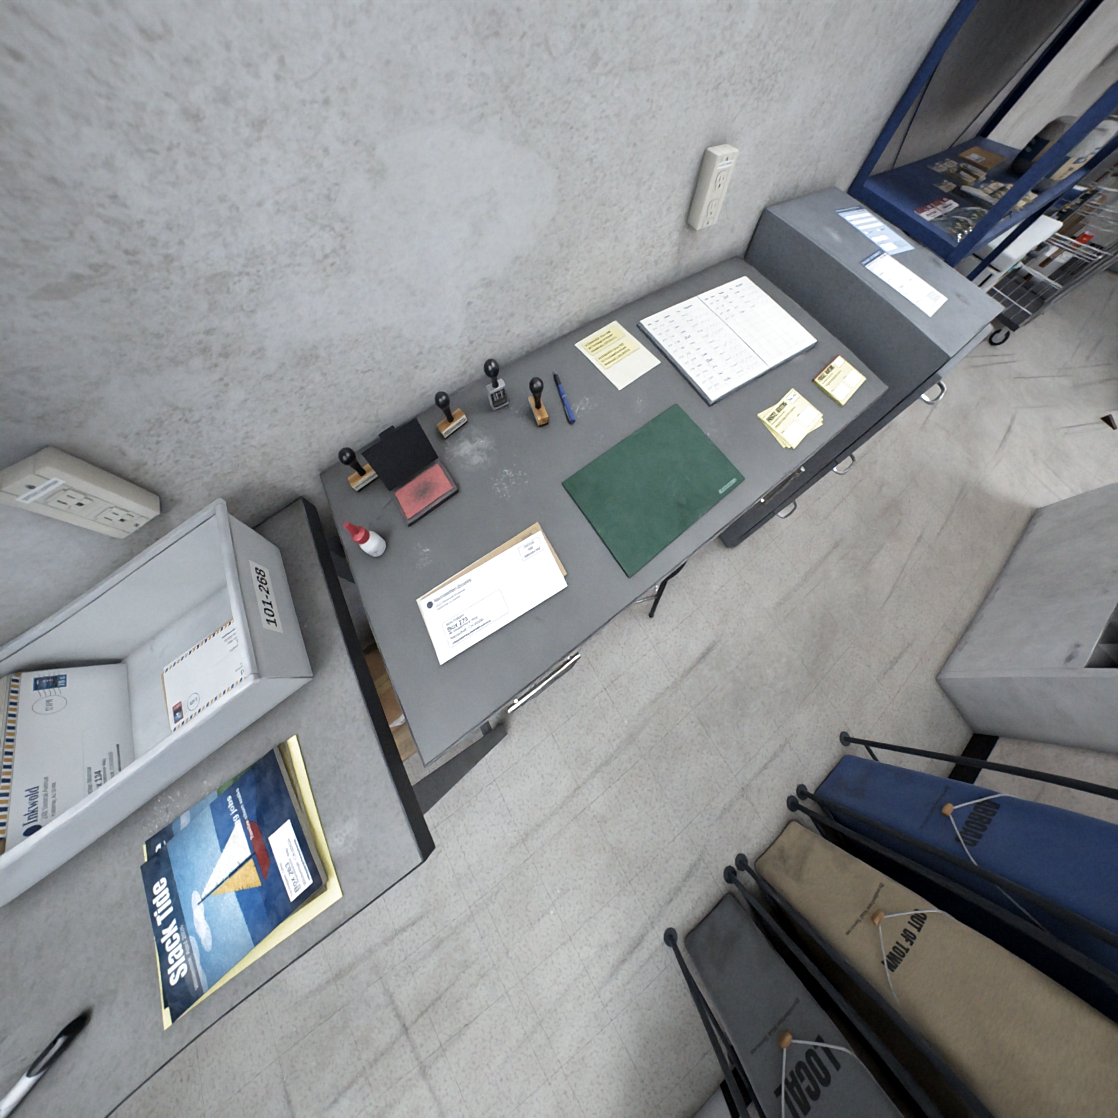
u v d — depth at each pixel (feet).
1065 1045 1.360
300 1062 2.993
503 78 1.013
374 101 0.888
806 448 1.880
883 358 2.102
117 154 0.692
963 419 5.939
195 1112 2.849
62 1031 1.036
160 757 1.110
